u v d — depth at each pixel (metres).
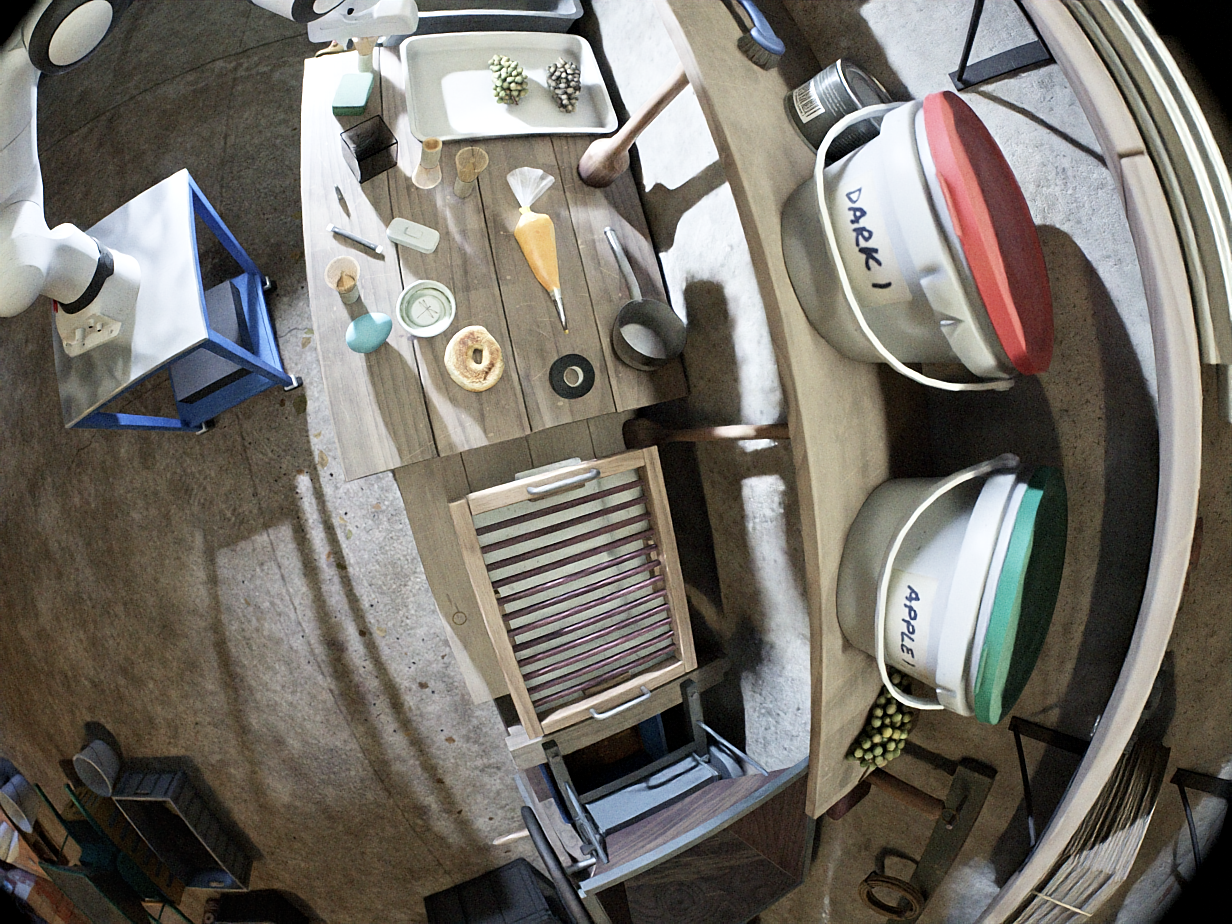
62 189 0.698
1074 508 0.296
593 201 0.811
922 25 0.242
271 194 1.183
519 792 1.656
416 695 1.490
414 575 1.481
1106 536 0.258
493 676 0.990
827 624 0.400
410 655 1.481
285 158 1.180
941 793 0.474
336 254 0.645
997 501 0.261
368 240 0.664
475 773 1.581
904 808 0.549
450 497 0.940
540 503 1.009
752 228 0.351
